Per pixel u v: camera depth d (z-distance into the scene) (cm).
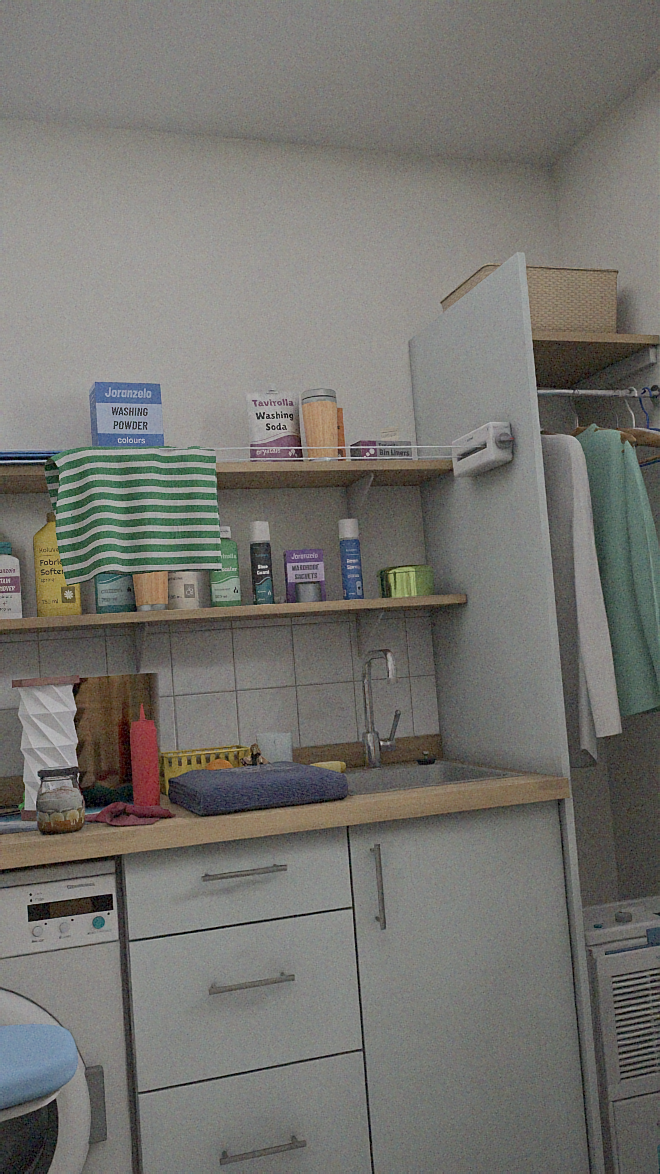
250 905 192.3
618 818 279.3
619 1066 219.5
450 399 252.9
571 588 224.2
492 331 230.9
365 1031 196.9
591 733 217.2
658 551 220.4
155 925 186.8
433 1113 199.6
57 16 211.7
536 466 216.0
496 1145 203.0
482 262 284.5
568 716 227.6
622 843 278.1
